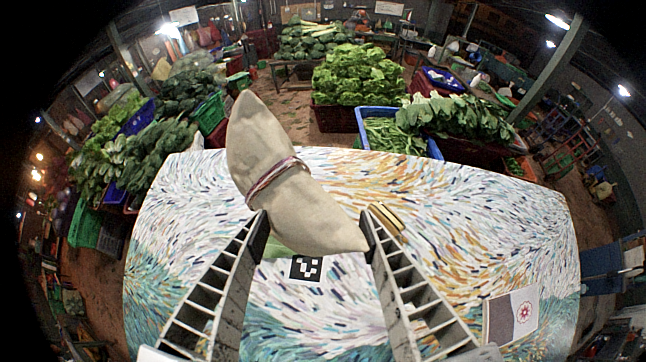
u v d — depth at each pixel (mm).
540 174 1816
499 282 423
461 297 408
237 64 1705
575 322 328
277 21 2676
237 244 78
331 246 90
